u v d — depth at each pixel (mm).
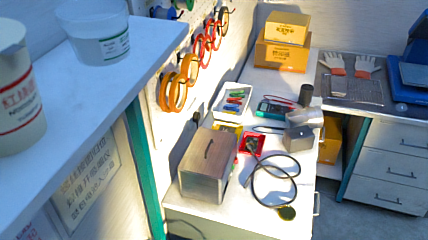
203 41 971
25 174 301
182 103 877
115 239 789
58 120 359
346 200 2129
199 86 1209
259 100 1445
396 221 2020
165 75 817
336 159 2153
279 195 1053
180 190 1033
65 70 438
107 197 716
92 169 635
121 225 805
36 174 301
